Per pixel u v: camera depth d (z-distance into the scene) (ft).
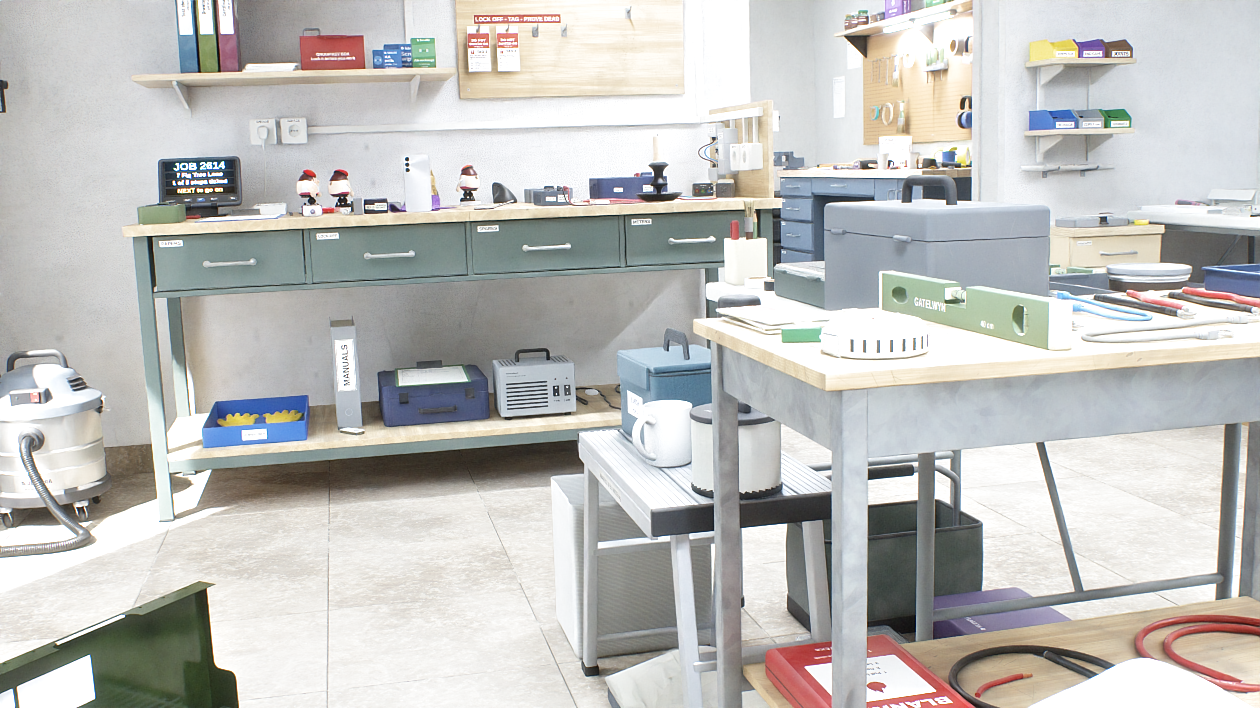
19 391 11.166
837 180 24.801
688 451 6.407
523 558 10.154
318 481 12.910
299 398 13.203
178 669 6.299
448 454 13.949
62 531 11.322
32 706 5.513
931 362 3.892
